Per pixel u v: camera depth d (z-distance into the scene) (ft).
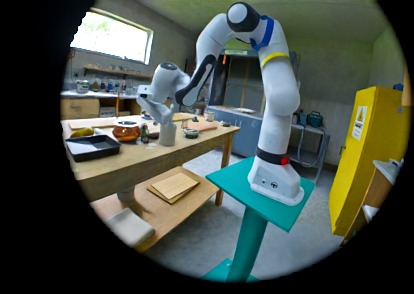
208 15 9.328
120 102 8.755
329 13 6.653
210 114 5.107
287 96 1.462
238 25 1.673
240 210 5.126
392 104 3.657
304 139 10.147
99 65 7.047
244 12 1.609
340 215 4.227
